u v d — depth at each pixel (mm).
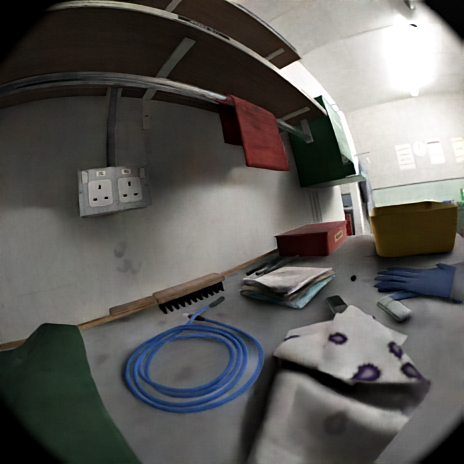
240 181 599
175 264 425
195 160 484
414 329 121
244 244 590
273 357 165
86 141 282
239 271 517
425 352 86
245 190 612
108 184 289
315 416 72
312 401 82
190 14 303
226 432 81
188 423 90
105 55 177
